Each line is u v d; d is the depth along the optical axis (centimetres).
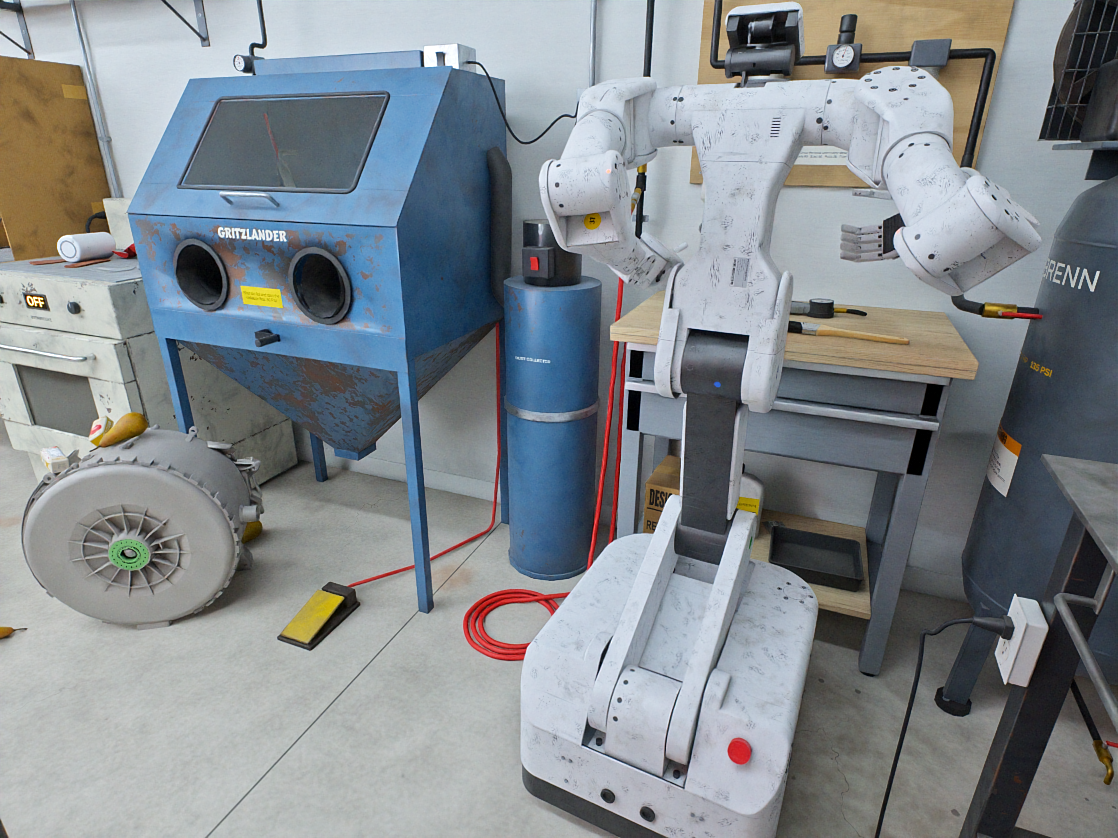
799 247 186.7
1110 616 132.8
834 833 133.4
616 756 122.1
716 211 115.8
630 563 156.6
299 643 182.6
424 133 160.1
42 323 218.5
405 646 183.5
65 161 264.4
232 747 151.8
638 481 181.7
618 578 151.0
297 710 162.1
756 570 154.3
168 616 188.6
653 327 160.0
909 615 197.3
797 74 170.8
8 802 138.6
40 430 237.1
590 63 188.0
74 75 262.8
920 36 158.4
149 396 217.6
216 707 162.8
